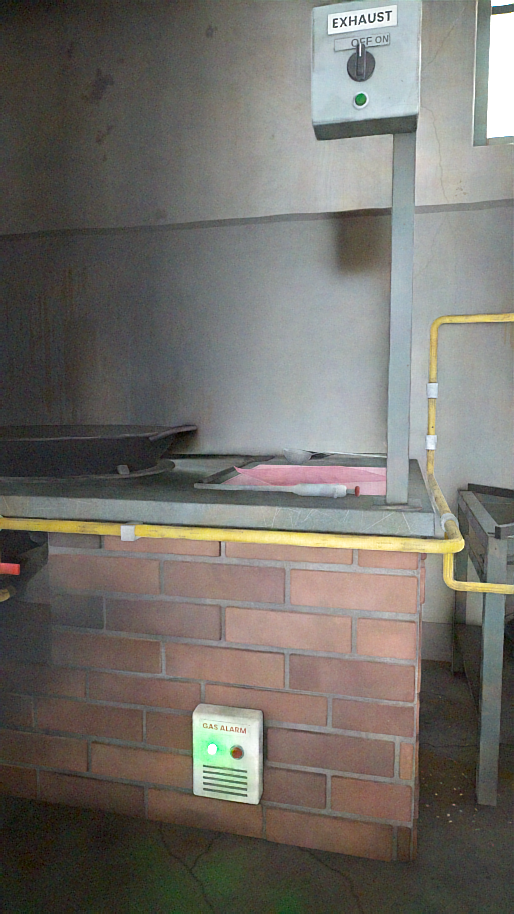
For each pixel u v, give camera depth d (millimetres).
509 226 1677
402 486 999
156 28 1845
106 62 1895
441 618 1822
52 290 2012
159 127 1872
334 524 988
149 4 1843
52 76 1940
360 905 952
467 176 1690
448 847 1075
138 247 1925
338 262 1792
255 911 941
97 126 1922
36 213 1999
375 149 1738
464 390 1746
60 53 1927
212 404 1923
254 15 1779
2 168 2011
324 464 1629
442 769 1301
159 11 1838
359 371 1809
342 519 985
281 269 1833
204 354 1909
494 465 1747
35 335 2041
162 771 1120
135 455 1405
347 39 890
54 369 2037
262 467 1554
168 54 1844
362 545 946
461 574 1734
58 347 2026
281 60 1774
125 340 1965
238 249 1857
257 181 1824
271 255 1836
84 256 1974
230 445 1922
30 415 2075
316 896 969
